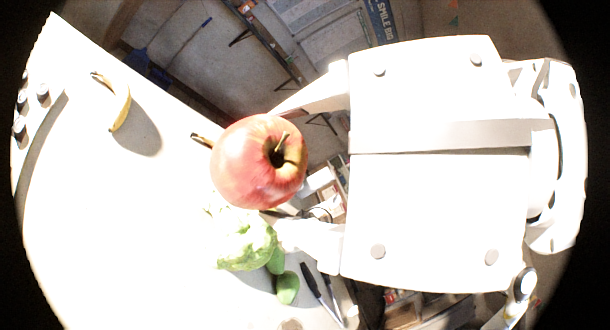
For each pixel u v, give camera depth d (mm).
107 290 80
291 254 483
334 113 2583
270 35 1402
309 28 1458
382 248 53
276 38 1461
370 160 63
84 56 124
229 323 199
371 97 66
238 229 231
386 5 1327
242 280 290
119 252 128
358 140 66
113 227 138
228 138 95
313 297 428
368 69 68
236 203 100
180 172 311
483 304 2043
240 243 222
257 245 232
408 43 56
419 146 51
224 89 1723
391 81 61
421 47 52
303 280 447
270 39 1436
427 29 1563
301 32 1475
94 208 120
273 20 1297
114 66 212
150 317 108
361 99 69
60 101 80
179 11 895
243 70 1630
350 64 74
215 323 180
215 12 1051
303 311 356
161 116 322
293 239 97
